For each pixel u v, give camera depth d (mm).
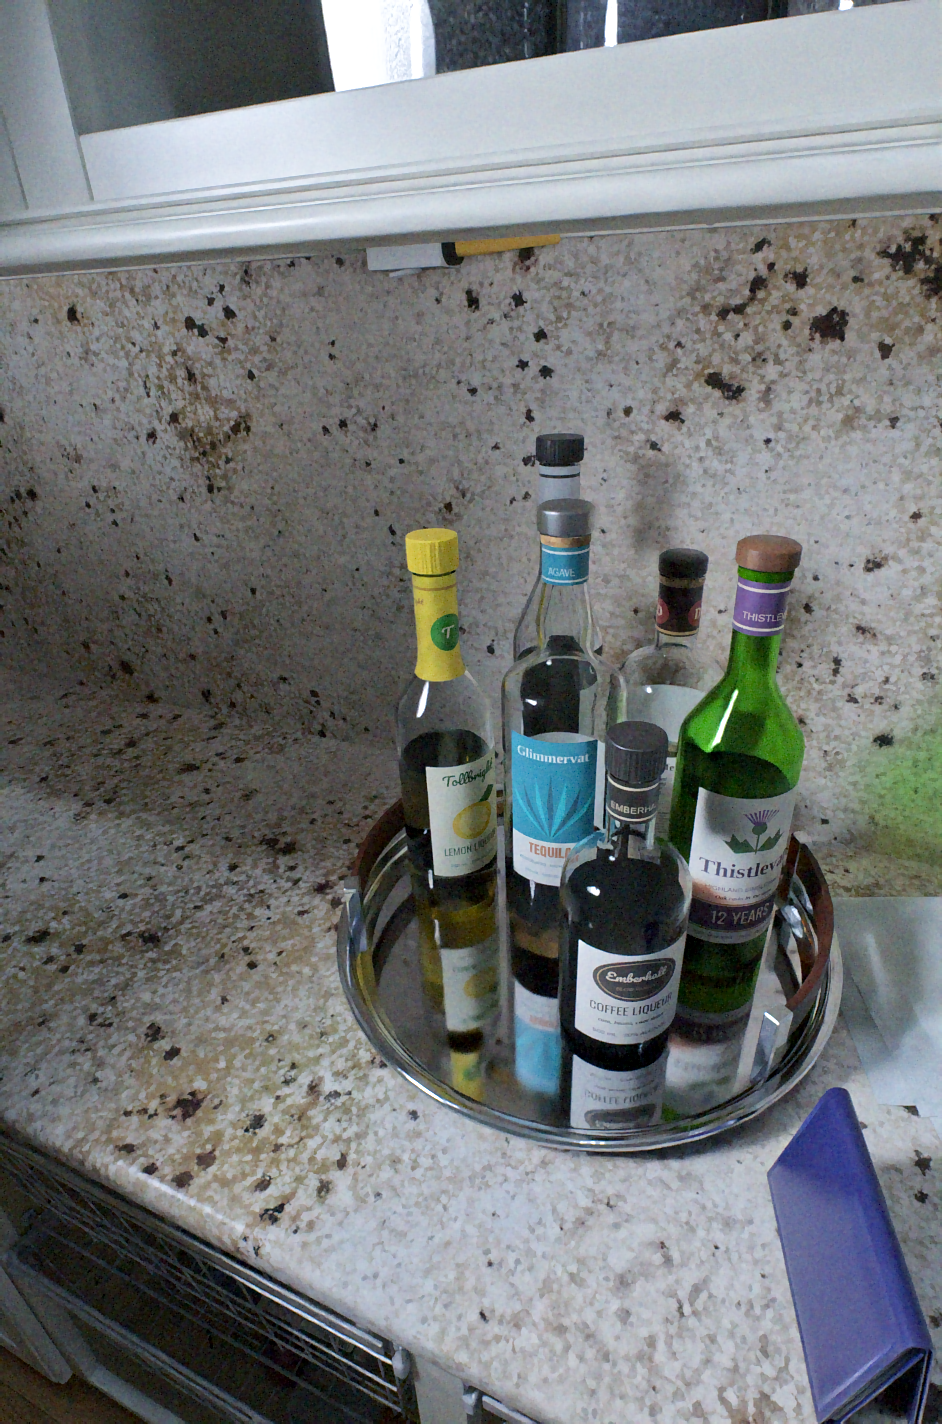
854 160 223
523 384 591
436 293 586
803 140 233
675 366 541
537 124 263
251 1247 389
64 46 324
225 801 752
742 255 493
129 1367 968
